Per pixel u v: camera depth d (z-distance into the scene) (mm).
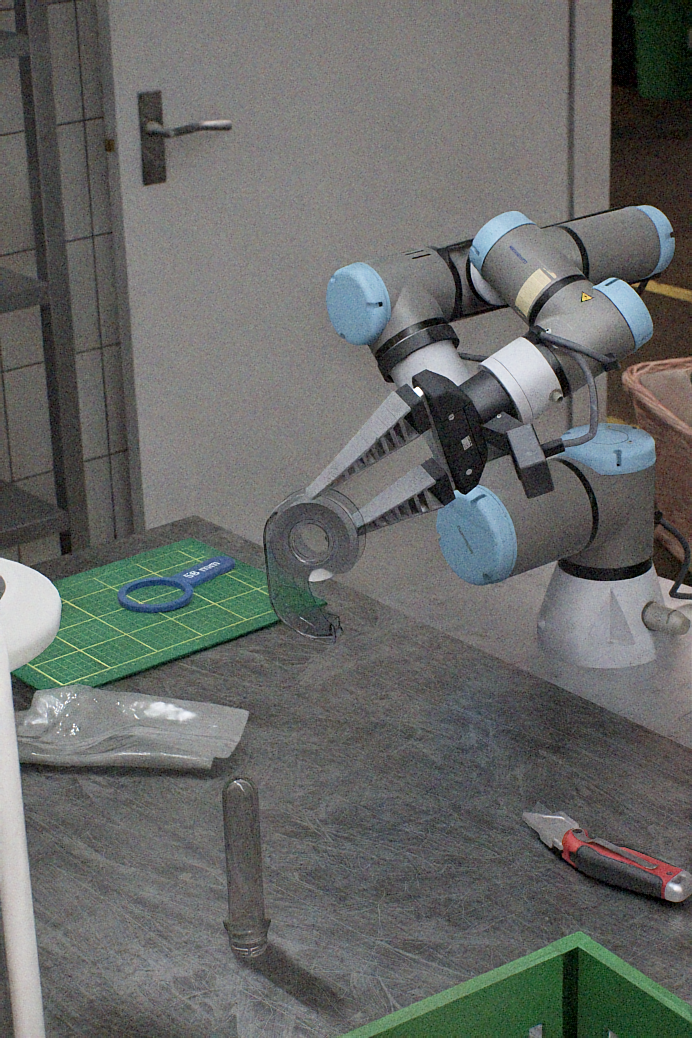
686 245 6674
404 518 1821
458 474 1811
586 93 4119
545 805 1701
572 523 1969
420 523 4120
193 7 3516
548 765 1761
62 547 3395
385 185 3843
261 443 3848
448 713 1851
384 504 1807
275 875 1617
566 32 3983
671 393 4447
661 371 4432
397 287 2002
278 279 3767
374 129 3795
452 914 1560
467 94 3891
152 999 1474
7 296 3180
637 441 2018
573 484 1977
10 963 1139
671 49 8629
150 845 1663
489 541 1927
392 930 1543
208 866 1632
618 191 7341
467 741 1803
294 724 1841
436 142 3882
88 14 3661
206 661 1960
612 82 9108
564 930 1536
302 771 1764
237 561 2163
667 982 1474
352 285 2000
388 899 1581
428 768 1762
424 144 3867
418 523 4117
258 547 2203
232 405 3787
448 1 3808
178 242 3628
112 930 1555
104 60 3479
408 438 1757
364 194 3822
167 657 1963
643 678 2027
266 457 3863
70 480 3336
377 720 1843
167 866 1634
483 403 1777
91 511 3945
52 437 3329
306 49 3665
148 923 1562
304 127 3708
